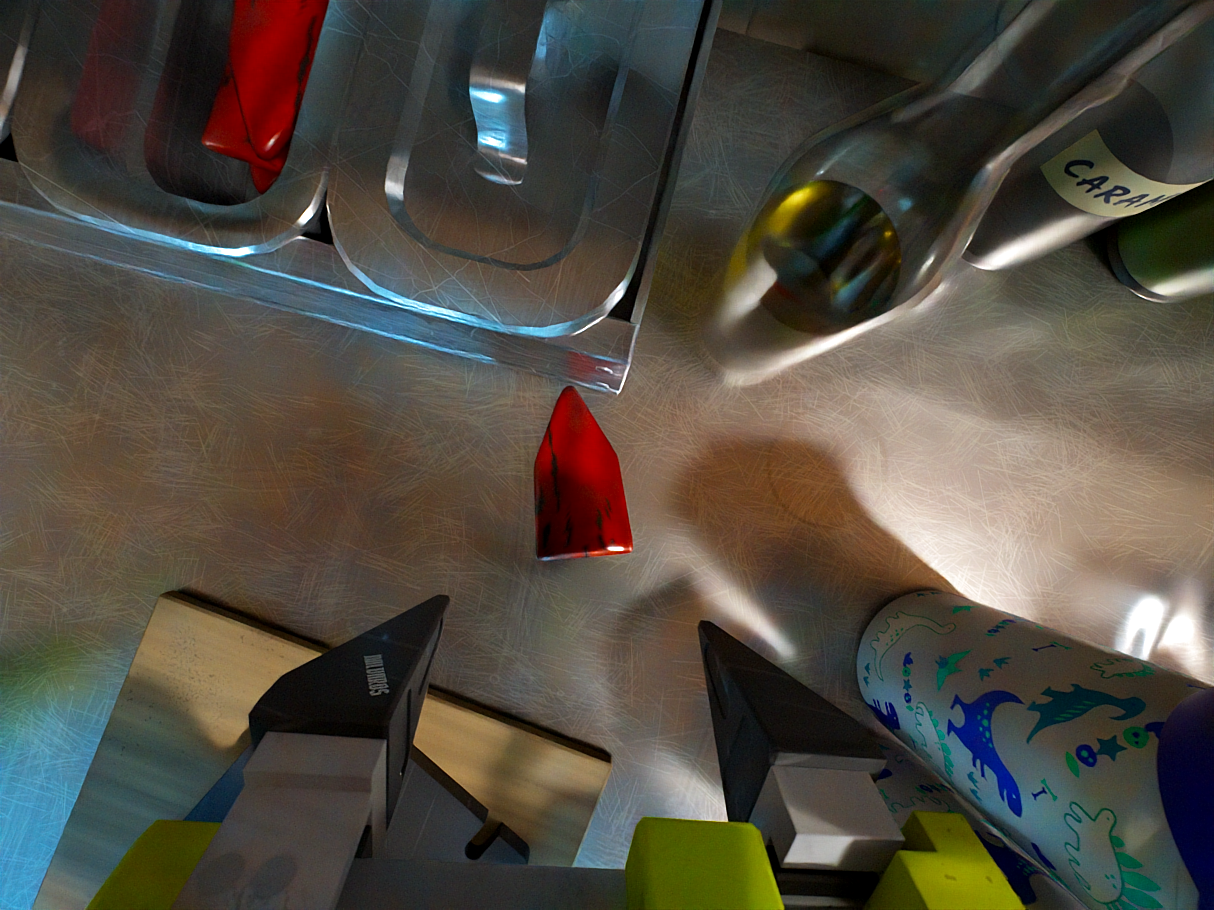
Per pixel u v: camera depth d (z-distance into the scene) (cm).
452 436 24.7
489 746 23.6
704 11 22.0
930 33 23.5
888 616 23.9
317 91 17.6
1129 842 12.2
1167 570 25.4
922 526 25.1
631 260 17.5
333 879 8.4
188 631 23.4
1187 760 11.4
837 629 25.0
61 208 17.4
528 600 24.6
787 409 25.1
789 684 13.8
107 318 24.4
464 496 24.6
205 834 9.6
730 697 13.7
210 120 21.0
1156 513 25.4
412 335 23.2
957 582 25.1
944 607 22.2
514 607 24.6
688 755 24.7
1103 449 25.4
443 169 17.9
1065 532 25.3
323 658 11.9
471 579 24.6
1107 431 25.4
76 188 17.4
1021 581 25.2
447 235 17.8
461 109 17.9
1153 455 25.4
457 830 22.7
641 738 24.7
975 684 17.8
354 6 17.7
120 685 24.2
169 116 20.6
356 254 17.3
